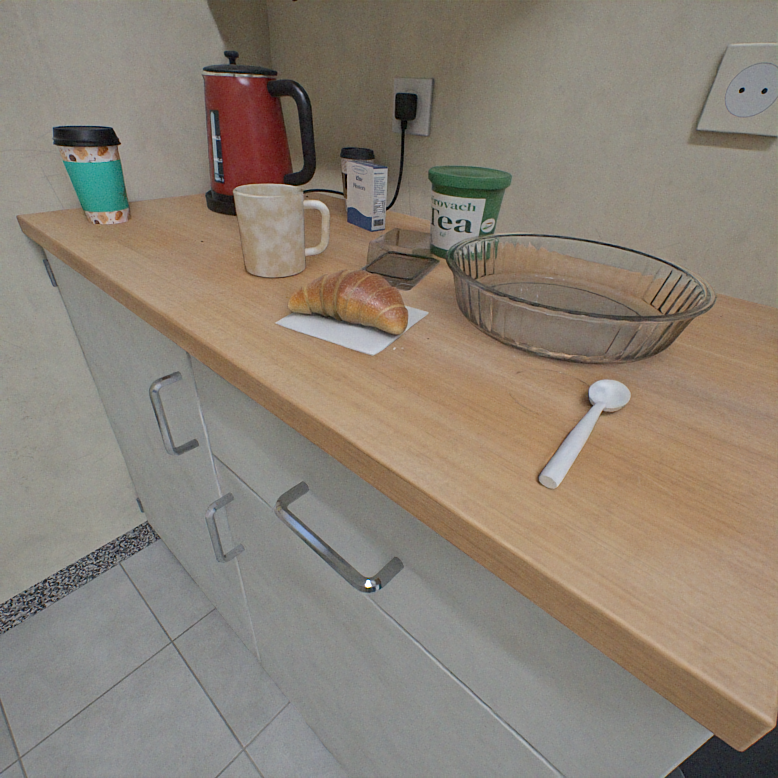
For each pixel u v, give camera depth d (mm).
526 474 284
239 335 423
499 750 372
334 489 390
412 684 439
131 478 1126
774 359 433
